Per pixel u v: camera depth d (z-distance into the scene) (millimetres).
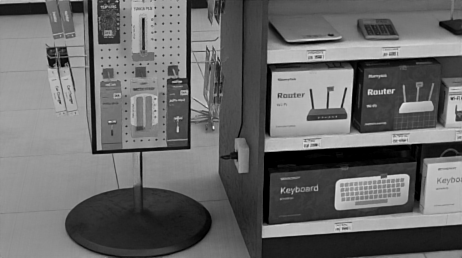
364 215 3574
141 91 3371
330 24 3523
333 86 3383
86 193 4009
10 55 5290
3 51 5339
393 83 3411
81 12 5894
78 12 5892
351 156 3587
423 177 3574
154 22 3397
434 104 3469
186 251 3646
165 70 3461
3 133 4474
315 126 3424
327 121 3424
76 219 3772
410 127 3481
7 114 4648
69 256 3604
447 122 3493
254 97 3409
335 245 3599
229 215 3876
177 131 3425
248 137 3540
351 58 3333
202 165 4235
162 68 3457
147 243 3631
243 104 3597
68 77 3431
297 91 3371
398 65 3407
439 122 3540
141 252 3594
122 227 3714
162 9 3386
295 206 3508
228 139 3917
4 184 4063
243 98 3591
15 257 3592
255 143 3430
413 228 3623
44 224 3795
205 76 3665
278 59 3296
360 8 3638
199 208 3860
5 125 4546
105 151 3527
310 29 3417
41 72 5094
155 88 3374
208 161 4268
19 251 3628
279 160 3538
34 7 5843
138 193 3749
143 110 3395
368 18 3585
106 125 3375
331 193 3518
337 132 3443
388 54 3347
